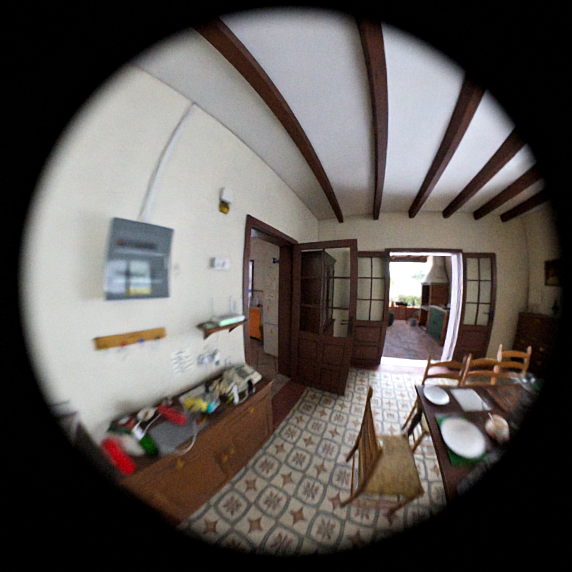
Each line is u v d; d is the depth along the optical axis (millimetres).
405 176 1099
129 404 299
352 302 1427
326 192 1557
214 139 669
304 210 2114
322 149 1002
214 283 848
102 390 213
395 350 2402
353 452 567
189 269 691
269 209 1329
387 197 1601
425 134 526
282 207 1541
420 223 1720
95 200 219
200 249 747
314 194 1818
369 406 520
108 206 278
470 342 1131
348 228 2408
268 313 2518
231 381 751
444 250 1512
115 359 309
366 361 2085
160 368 497
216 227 833
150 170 401
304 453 705
